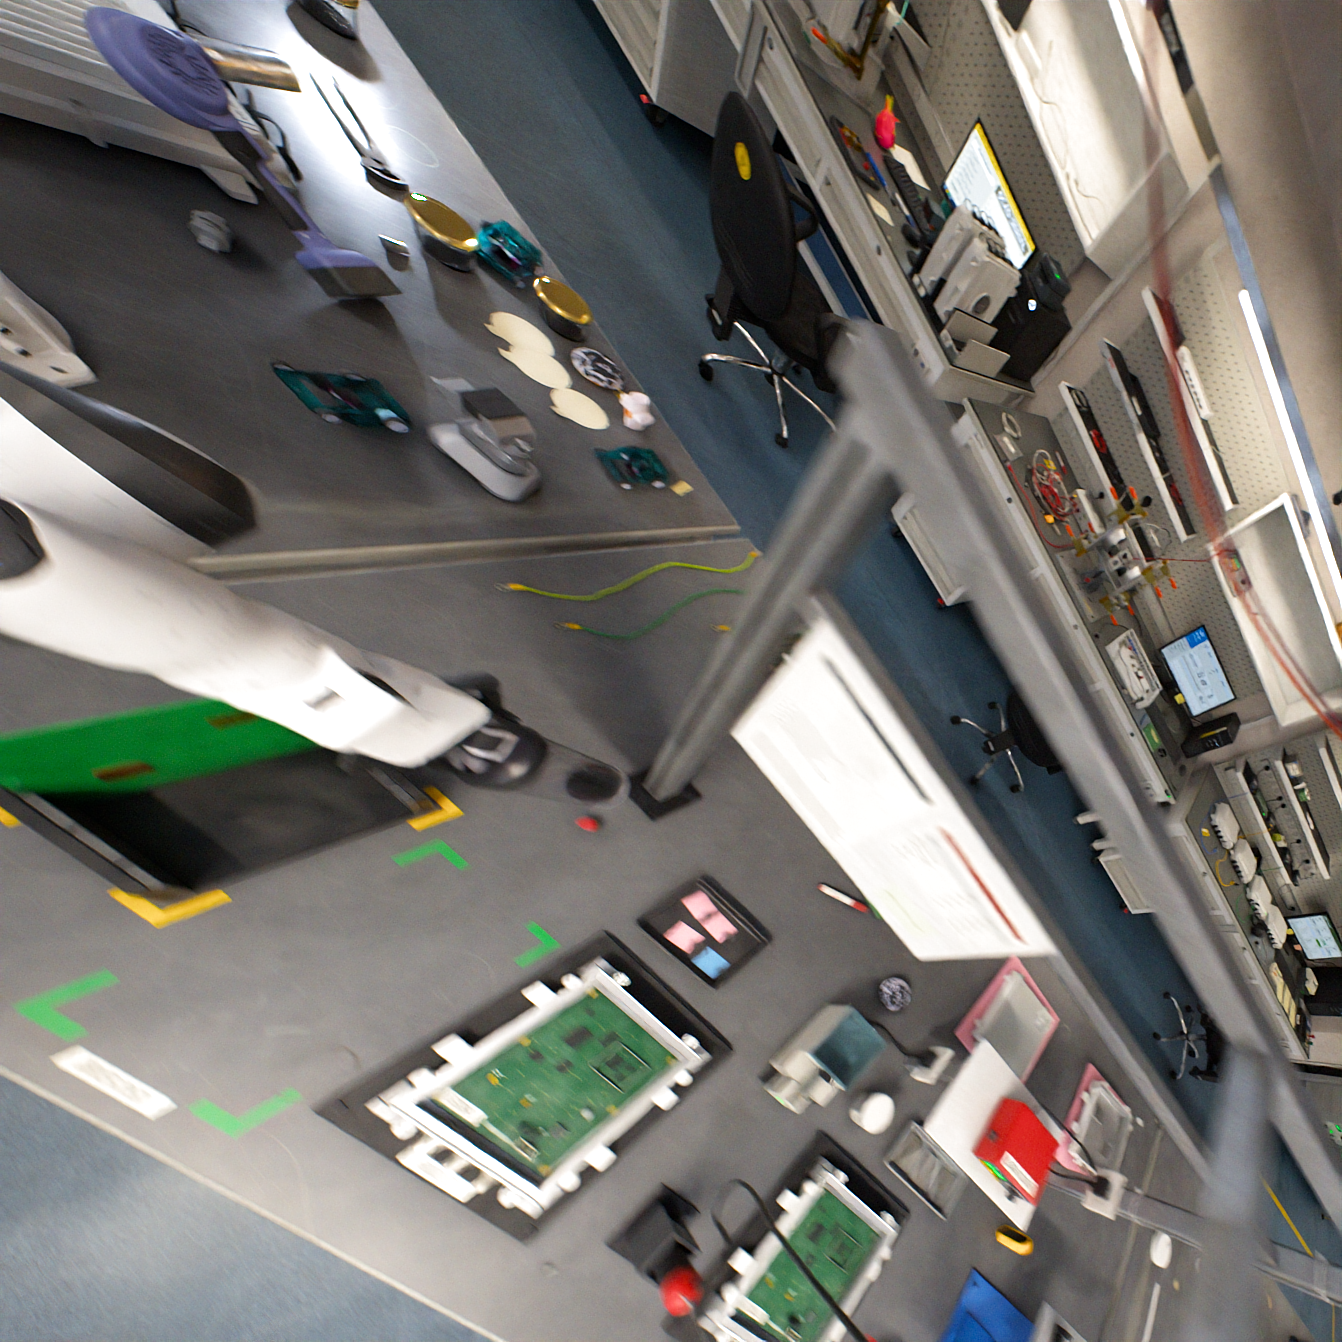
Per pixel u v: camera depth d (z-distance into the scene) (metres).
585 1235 0.742
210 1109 0.553
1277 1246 0.813
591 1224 0.749
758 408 2.228
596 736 0.893
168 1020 0.547
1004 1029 1.403
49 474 0.313
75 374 0.591
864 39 1.795
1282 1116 0.524
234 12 0.765
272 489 0.686
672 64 2.010
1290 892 3.720
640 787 0.920
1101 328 2.457
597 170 1.925
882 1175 1.092
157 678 0.589
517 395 0.924
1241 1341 0.321
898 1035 1.200
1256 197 1.991
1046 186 2.222
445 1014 0.692
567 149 1.857
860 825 0.612
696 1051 0.865
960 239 1.889
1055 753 2.241
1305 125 1.805
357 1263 0.599
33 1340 0.785
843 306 2.592
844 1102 1.068
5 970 0.492
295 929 0.619
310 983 0.618
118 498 0.332
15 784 0.472
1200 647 2.848
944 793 0.493
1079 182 2.178
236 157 0.667
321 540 0.708
